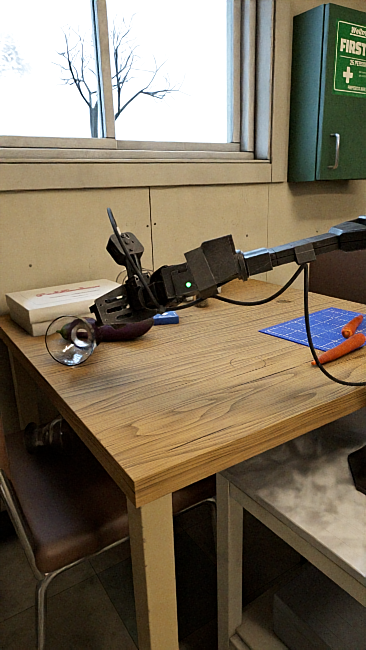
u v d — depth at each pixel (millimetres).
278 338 1010
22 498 891
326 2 1644
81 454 1030
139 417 683
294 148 1682
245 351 938
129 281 707
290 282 618
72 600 1218
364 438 865
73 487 917
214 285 623
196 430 642
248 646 875
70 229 1325
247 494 747
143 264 1486
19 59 1231
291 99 1651
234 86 1650
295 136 1667
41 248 1293
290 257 615
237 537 833
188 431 640
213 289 637
